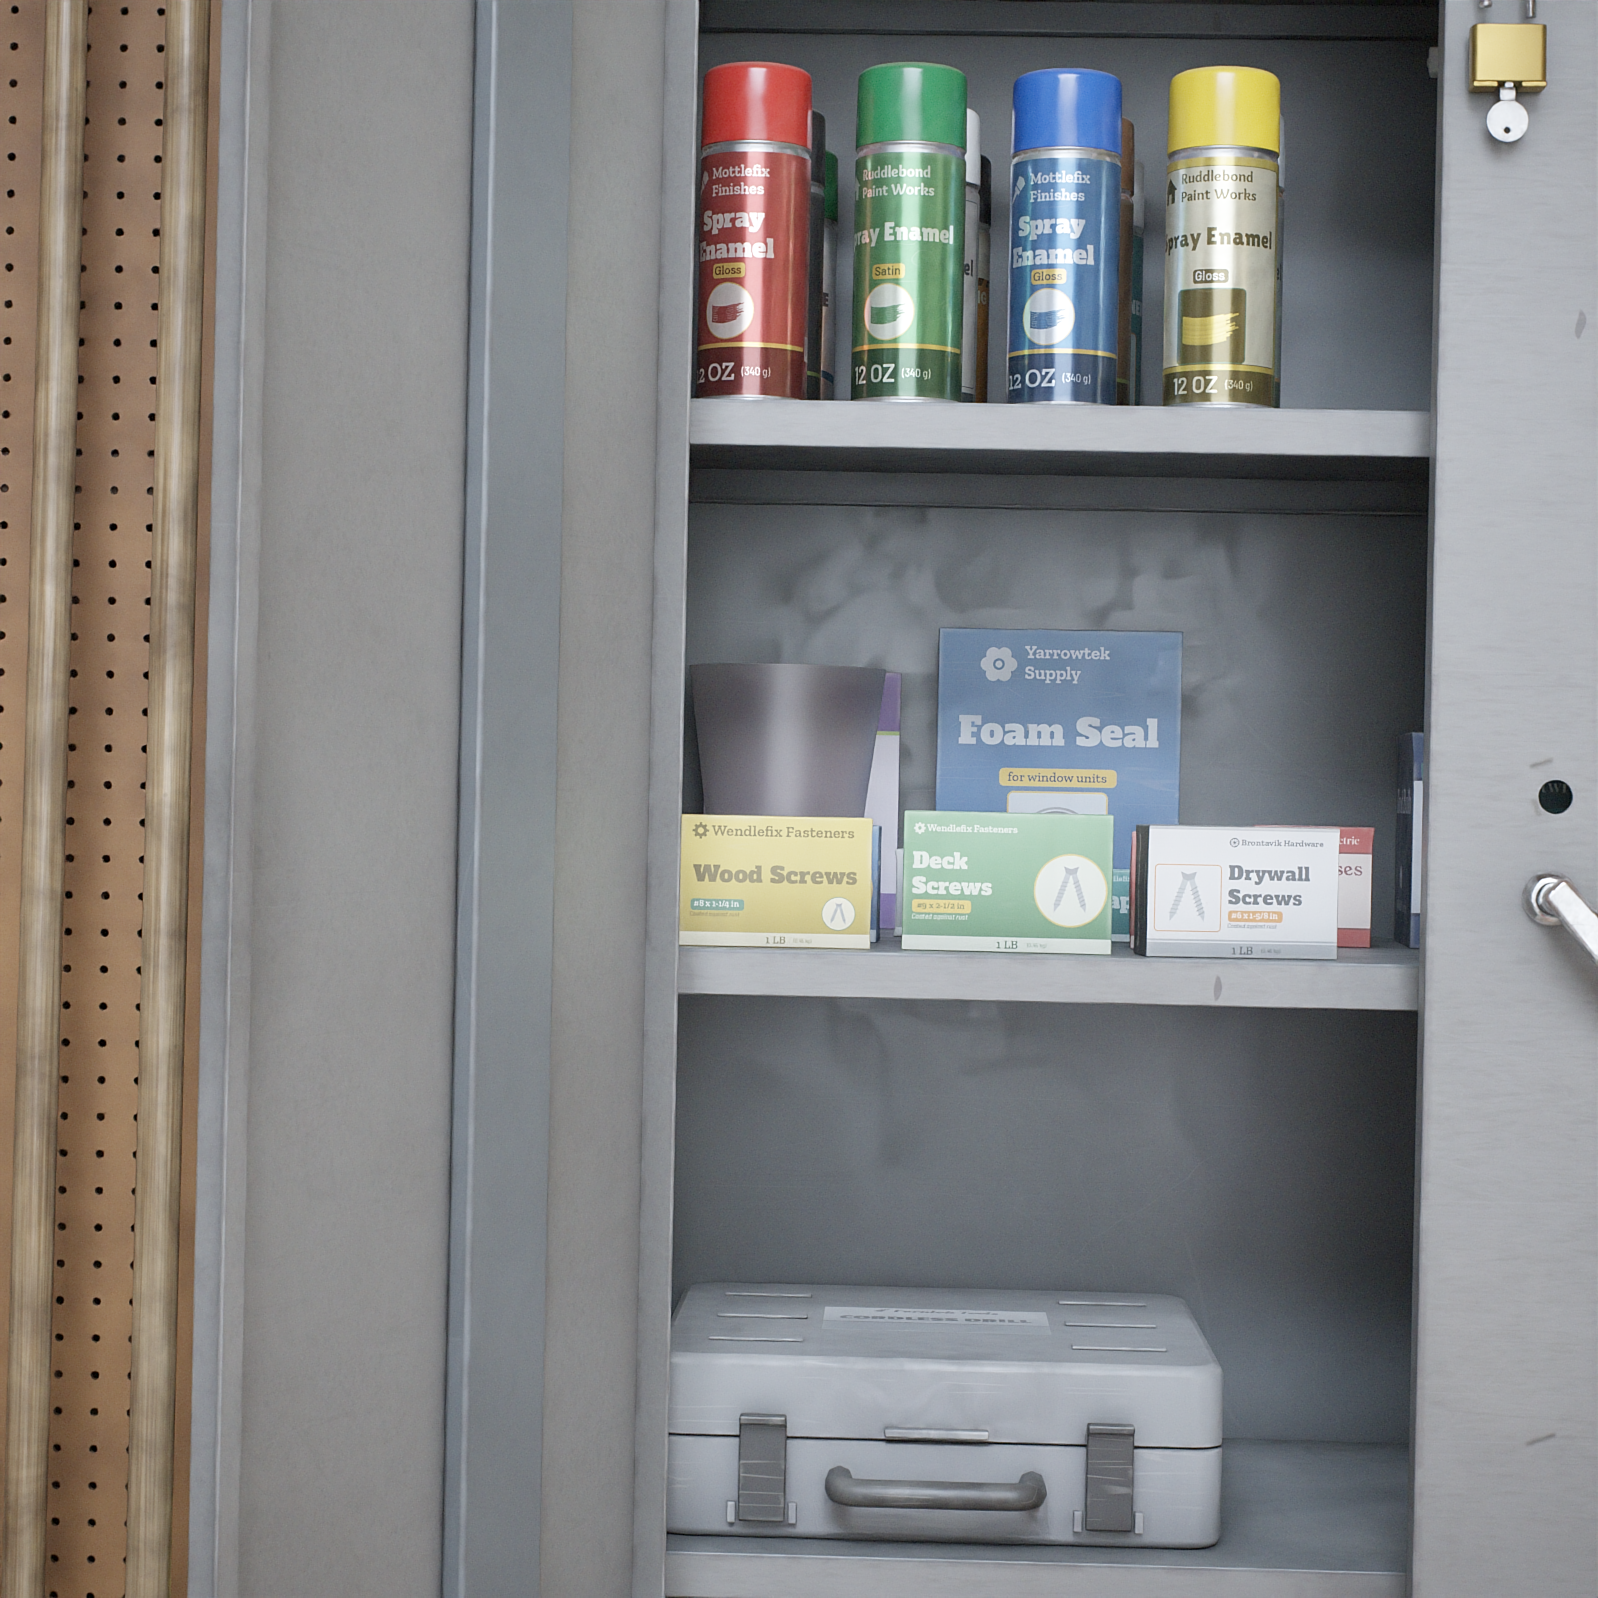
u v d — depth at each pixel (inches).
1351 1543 74.32
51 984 83.60
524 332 63.17
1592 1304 69.37
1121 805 83.97
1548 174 69.46
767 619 86.92
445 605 61.61
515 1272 63.55
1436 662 69.51
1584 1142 69.38
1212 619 86.52
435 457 61.17
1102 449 71.89
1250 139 72.70
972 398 77.94
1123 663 84.01
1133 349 83.01
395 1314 60.42
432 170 60.87
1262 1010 86.45
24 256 88.31
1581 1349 69.37
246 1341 55.91
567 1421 66.75
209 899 54.55
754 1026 86.91
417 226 60.41
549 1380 66.00
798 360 73.75
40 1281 83.39
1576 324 69.43
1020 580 86.70
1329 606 86.42
